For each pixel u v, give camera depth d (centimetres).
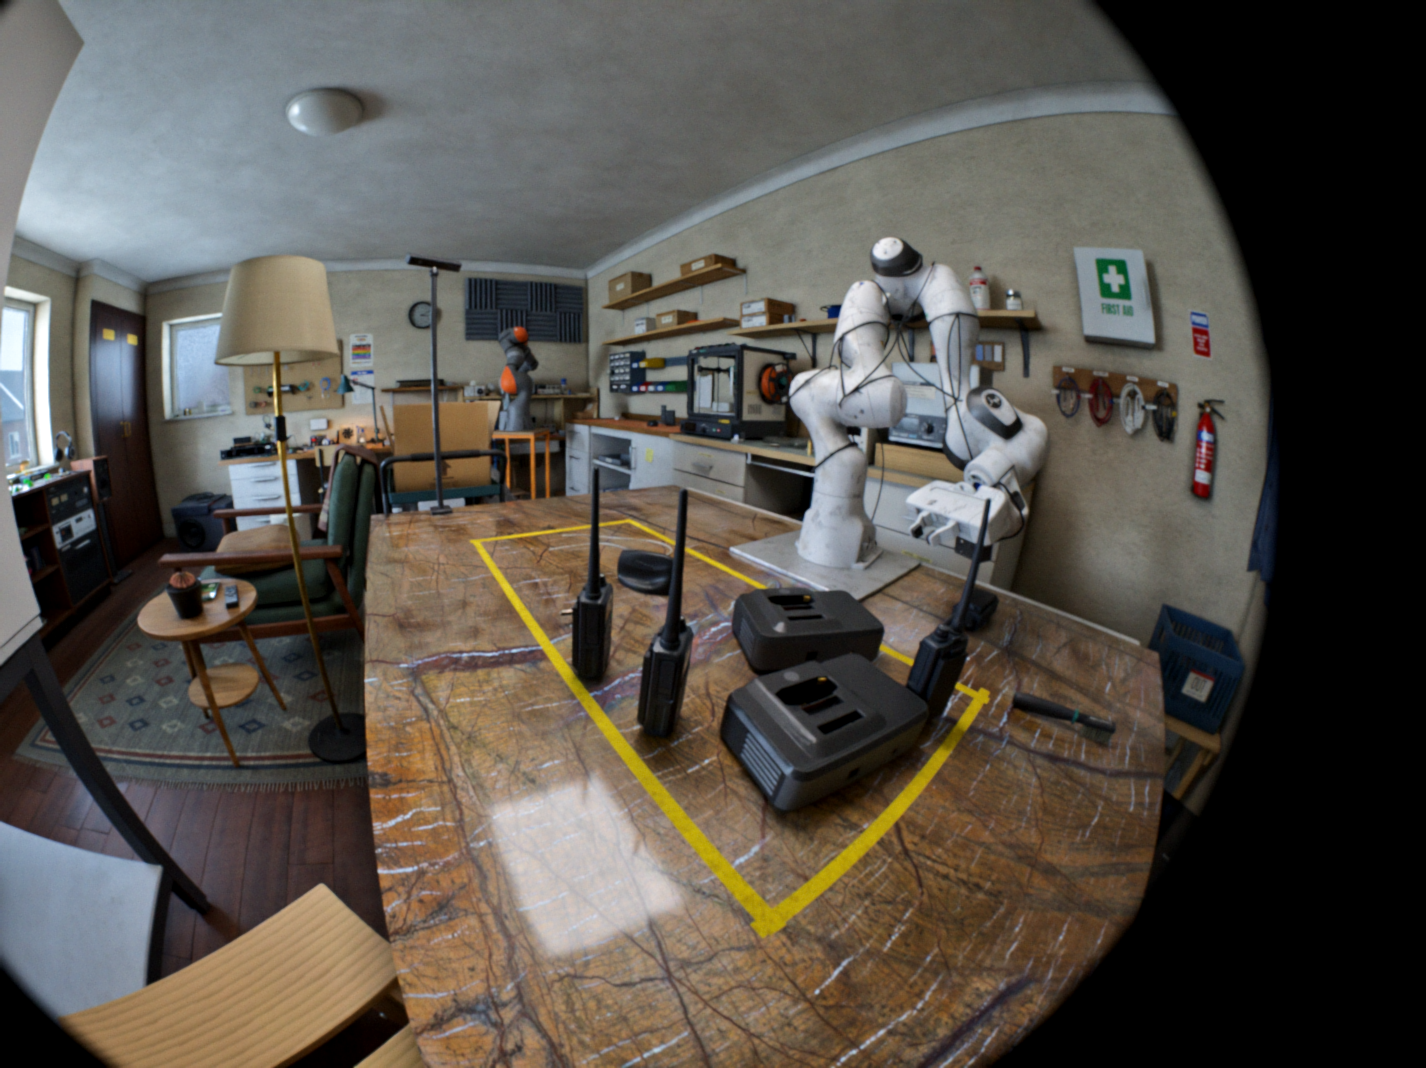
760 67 99.1
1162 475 38.0
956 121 80.0
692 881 21.7
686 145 167.0
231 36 62.5
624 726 39.8
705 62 103.3
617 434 284.5
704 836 25.6
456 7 78.9
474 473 148.5
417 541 97.7
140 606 183.9
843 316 73.9
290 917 23.1
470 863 24.1
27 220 86.4
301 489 310.8
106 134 74.2
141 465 275.2
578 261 376.7
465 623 61.5
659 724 36.9
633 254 329.5
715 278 240.3
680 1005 12.1
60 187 84.2
